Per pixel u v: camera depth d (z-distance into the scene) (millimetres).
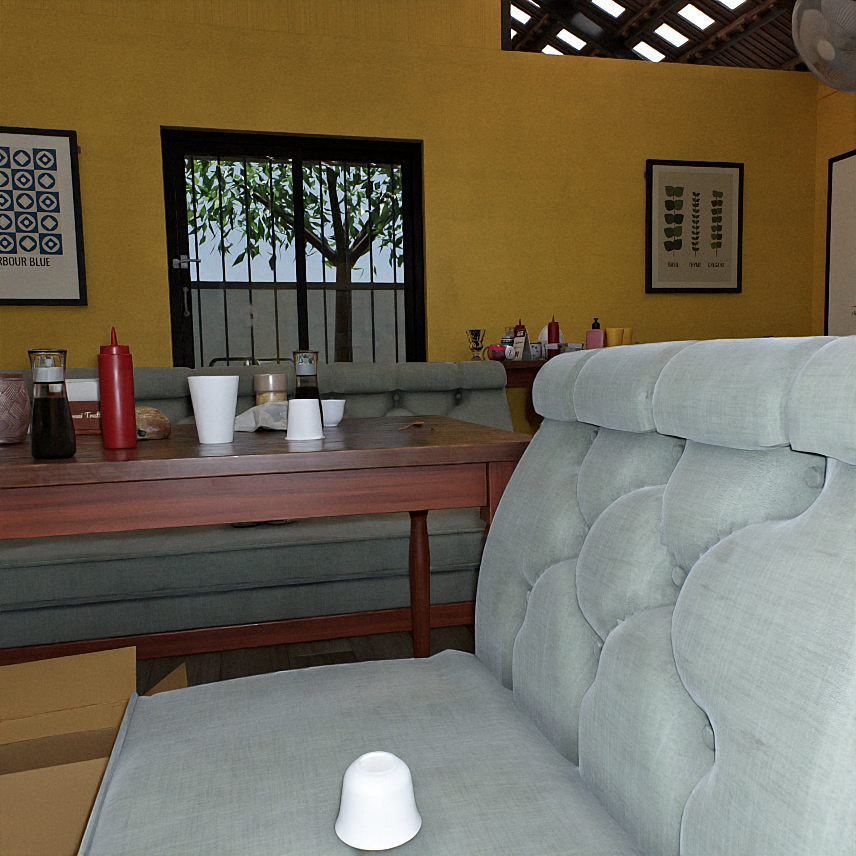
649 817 735
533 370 3426
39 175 3323
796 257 4271
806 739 557
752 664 627
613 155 3969
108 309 3445
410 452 1252
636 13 4777
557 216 3921
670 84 4016
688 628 715
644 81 3980
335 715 1010
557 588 988
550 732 971
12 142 3290
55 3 3312
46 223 3343
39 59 3312
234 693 1122
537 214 3894
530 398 3957
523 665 1057
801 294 4296
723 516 750
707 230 4106
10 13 3275
